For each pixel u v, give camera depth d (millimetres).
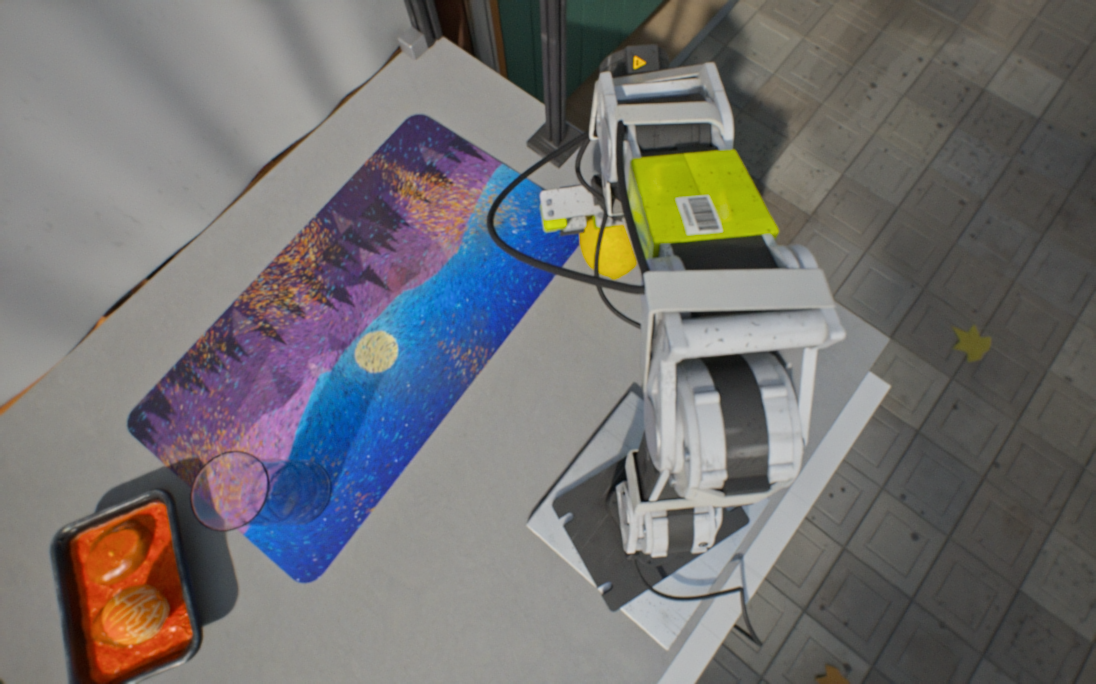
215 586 597
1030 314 1625
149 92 569
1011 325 1616
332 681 568
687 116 342
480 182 736
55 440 648
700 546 450
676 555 576
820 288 250
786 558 1442
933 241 1702
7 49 460
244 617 588
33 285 601
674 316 247
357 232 718
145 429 647
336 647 577
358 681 567
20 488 633
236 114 673
